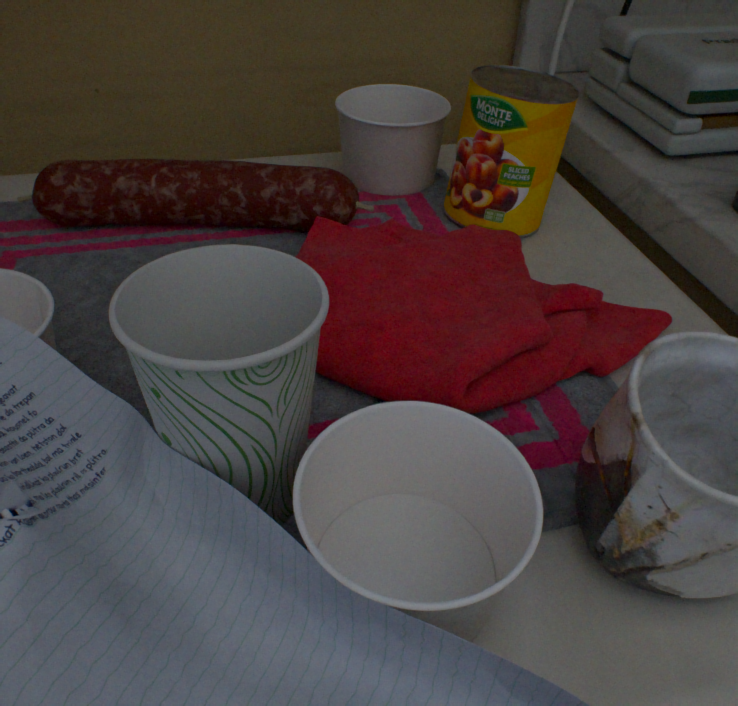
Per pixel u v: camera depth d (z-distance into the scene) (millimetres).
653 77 597
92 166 505
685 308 485
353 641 276
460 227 551
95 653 241
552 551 328
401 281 441
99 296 463
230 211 512
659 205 560
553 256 532
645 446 263
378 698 272
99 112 698
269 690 272
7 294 377
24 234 520
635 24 633
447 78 766
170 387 256
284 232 535
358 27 711
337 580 248
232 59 699
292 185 505
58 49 657
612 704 275
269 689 272
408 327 402
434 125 561
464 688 265
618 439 285
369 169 576
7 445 289
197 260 302
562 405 398
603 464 297
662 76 586
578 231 563
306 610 281
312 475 285
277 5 680
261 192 506
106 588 261
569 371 409
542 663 286
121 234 524
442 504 330
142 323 291
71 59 664
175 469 290
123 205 506
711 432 332
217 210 512
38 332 331
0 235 518
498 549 306
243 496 271
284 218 514
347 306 419
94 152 720
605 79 660
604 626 300
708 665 288
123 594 267
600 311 475
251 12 678
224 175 507
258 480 295
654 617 304
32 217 539
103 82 683
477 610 255
